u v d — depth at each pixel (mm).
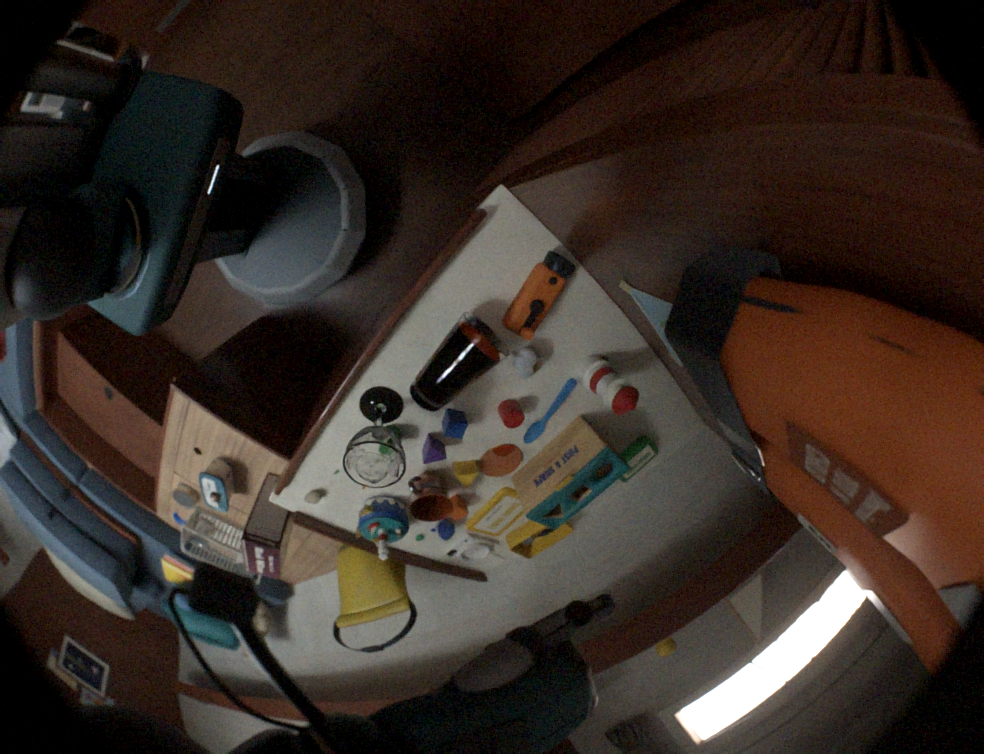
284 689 59
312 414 761
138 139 143
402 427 536
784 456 186
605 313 531
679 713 331
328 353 1176
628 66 437
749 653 334
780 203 100
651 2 229
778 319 99
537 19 404
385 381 493
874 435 52
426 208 1040
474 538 697
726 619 421
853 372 61
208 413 563
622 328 552
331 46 675
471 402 545
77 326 533
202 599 60
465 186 1035
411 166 963
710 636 415
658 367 615
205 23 406
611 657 391
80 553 317
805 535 422
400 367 489
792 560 411
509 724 73
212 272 919
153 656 577
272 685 639
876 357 53
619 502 757
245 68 609
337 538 586
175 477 646
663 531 651
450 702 80
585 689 93
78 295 124
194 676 629
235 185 505
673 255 239
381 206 1000
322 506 574
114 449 660
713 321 128
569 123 414
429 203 1035
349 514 598
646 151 152
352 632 777
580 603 143
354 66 741
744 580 360
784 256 125
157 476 641
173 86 133
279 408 783
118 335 719
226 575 74
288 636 810
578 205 300
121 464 656
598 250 375
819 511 145
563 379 569
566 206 325
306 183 705
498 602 727
